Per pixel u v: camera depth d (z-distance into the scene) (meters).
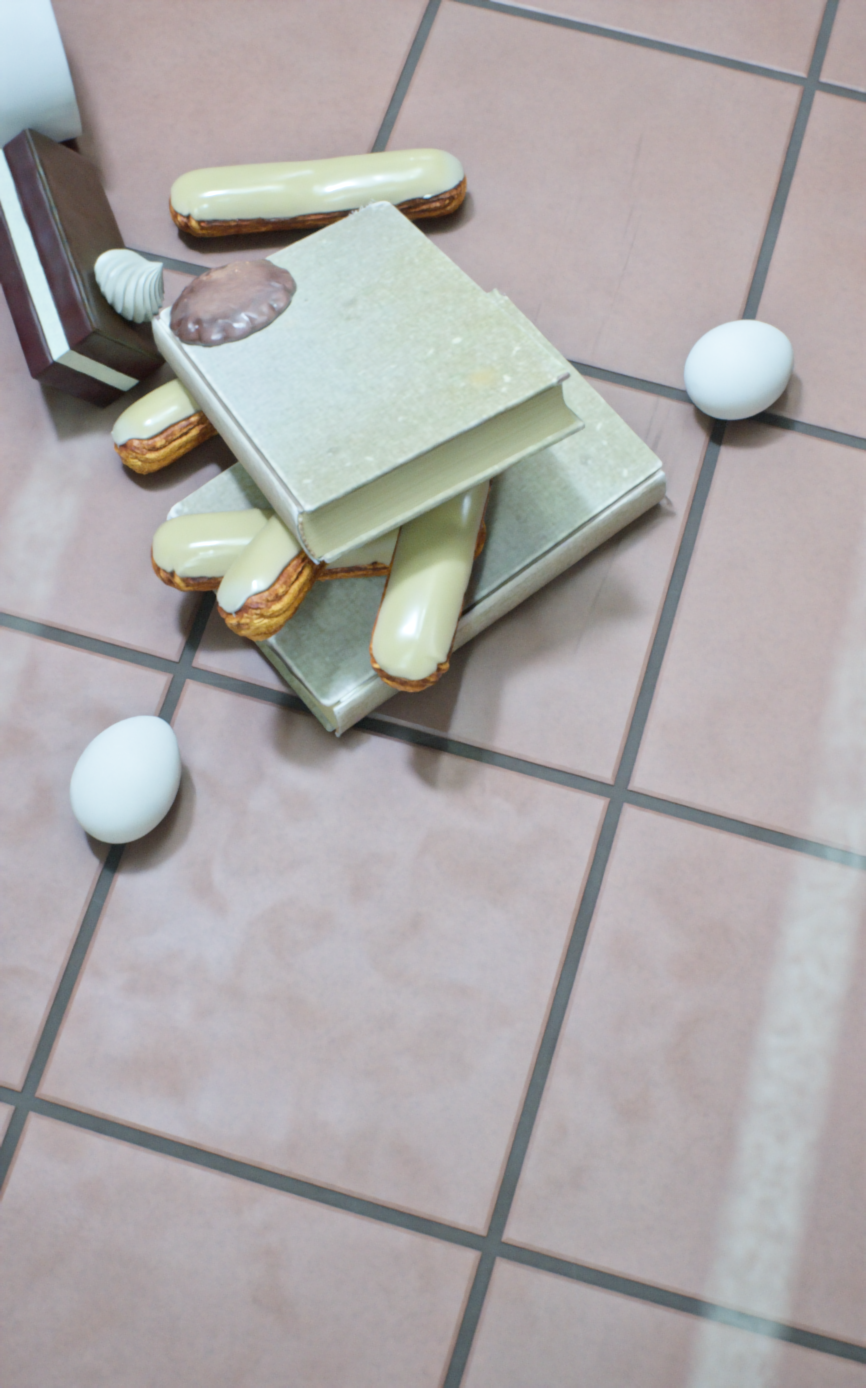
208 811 0.911
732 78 1.066
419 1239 0.841
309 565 0.857
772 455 0.980
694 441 0.983
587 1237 0.842
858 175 1.043
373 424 0.846
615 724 0.928
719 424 0.989
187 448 0.962
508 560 0.927
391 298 0.910
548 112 1.057
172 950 0.887
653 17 1.082
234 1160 0.855
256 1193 0.848
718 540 0.963
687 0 1.087
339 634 0.913
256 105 1.058
